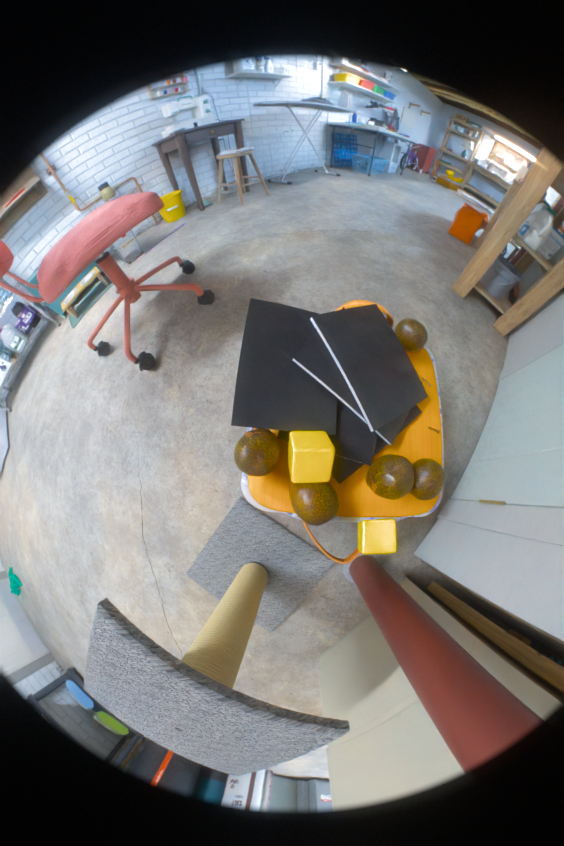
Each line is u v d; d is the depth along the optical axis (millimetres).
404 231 892
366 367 340
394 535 297
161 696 65
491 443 512
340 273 762
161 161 517
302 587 509
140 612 483
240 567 522
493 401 622
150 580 517
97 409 648
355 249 812
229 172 975
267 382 312
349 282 749
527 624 119
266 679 433
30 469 591
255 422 303
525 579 168
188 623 486
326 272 763
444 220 1021
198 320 715
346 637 467
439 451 369
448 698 65
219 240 854
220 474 595
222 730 57
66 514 553
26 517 530
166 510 572
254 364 307
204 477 594
